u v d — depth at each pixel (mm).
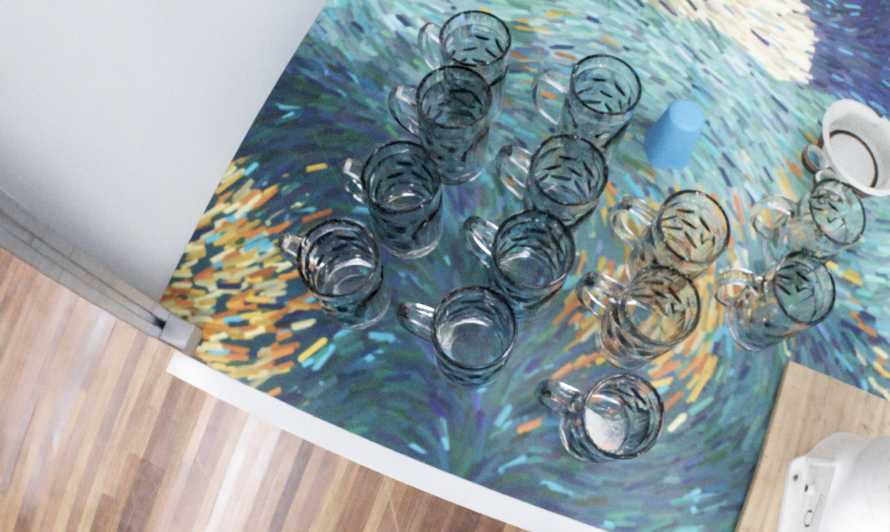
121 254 723
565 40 973
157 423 1573
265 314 848
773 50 978
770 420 802
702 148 921
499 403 817
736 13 999
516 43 970
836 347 835
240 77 842
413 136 922
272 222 885
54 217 578
